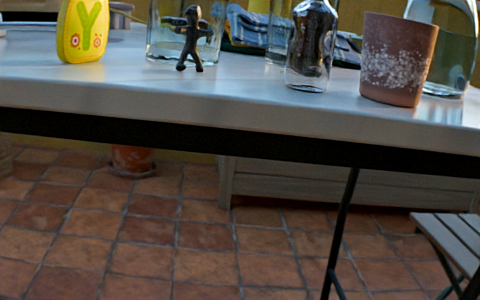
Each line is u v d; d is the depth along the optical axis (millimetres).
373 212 2063
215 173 2293
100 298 1238
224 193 1898
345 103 375
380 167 417
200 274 1439
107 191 1926
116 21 771
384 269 1584
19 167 2019
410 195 1965
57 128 387
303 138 404
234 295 1352
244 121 348
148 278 1377
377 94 399
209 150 401
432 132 361
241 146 402
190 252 1560
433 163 420
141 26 886
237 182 1891
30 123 384
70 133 389
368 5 2220
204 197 2007
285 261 1578
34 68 363
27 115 381
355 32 2258
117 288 1298
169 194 1988
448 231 846
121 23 783
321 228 1855
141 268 1421
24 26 457
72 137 390
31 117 382
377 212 2068
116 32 720
